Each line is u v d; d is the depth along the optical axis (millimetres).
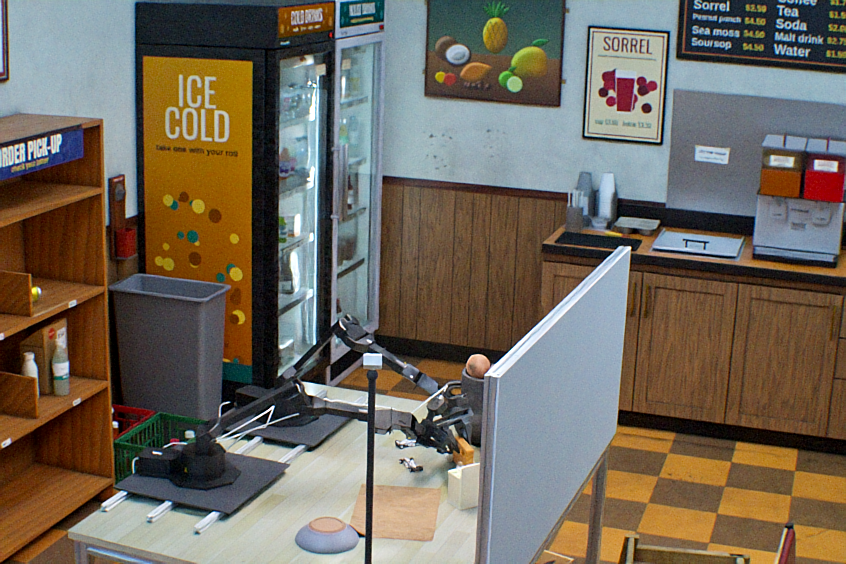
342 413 3713
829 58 6284
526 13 6748
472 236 7167
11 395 4842
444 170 7127
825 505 5582
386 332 7482
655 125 6667
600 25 6649
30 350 5045
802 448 6218
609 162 6812
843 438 6068
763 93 6457
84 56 5514
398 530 3508
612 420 4162
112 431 5341
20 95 5107
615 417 4205
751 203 6608
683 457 6099
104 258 5132
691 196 6704
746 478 5866
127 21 5812
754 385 6163
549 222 7002
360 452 4033
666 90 6619
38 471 5410
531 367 3096
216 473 3707
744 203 6620
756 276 6000
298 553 3359
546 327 3217
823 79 6338
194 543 3389
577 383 3597
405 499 3704
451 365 7325
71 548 5000
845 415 6039
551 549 5144
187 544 3382
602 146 6804
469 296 7259
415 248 7296
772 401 6152
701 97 6561
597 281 3675
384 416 3728
